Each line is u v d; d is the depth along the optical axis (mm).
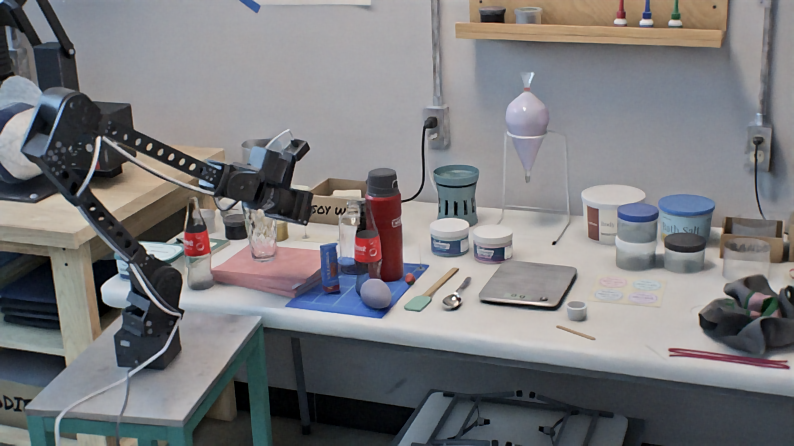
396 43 2989
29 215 2778
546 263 2643
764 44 2650
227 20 3139
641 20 2739
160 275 2179
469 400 2913
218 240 2832
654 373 2186
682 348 2204
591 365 2226
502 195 3026
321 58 3078
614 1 2746
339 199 2901
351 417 3430
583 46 2821
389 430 3398
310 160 3193
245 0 3097
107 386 2127
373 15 2986
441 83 2982
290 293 2501
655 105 2807
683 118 2793
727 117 2756
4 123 2843
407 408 3350
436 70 2952
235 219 2861
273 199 2345
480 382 3237
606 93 2839
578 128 2894
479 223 2910
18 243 2772
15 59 3370
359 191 2977
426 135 2958
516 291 2453
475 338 2300
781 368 2118
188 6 3167
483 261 2651
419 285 2548
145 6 3215
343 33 3032
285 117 3176
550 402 2828
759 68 2692
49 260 3210
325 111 3126
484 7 2820
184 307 2526
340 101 3101
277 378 3481
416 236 2838
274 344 3443
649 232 2808
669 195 2768
